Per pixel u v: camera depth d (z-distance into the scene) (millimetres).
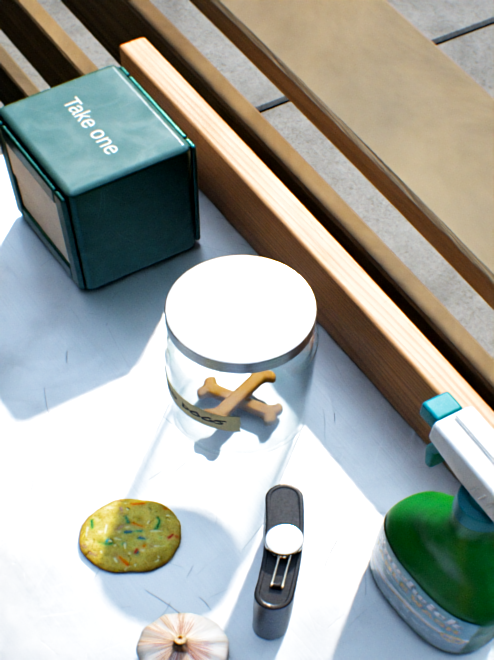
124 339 1009
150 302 1026
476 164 985
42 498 942
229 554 923
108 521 924
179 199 973
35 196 972
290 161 1194
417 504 803
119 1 1306
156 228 993
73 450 962
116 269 1017
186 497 944
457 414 687
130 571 912
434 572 790
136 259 1019
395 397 965
